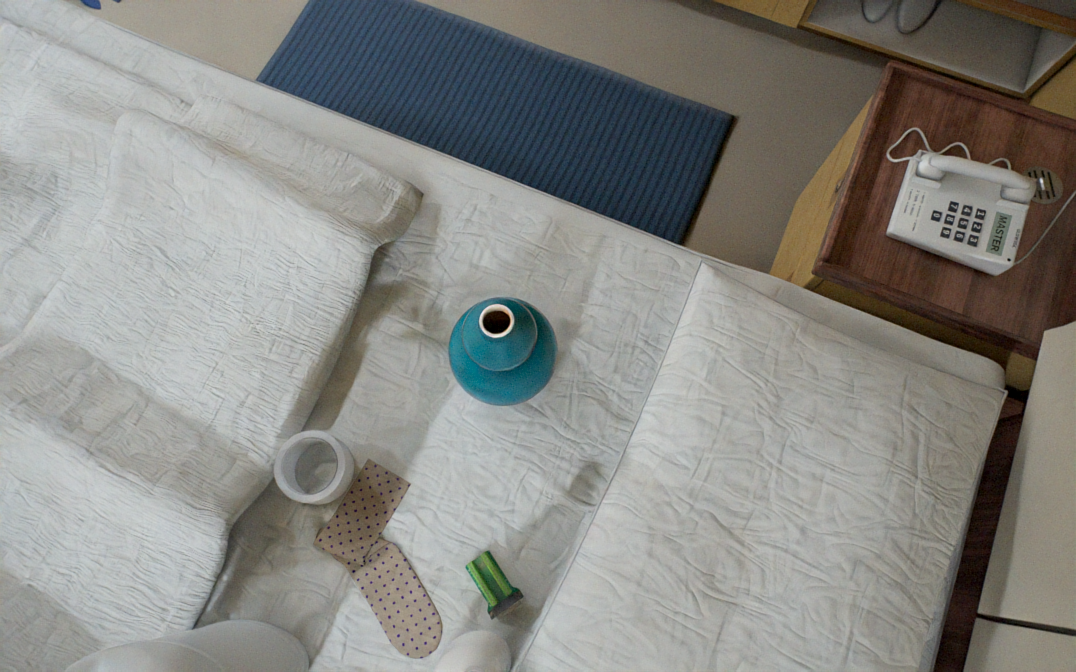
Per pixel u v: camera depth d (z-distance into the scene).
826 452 0.852
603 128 1.869
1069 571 0.768
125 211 1.057
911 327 1.194
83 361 0.997
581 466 0.987
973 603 1.131
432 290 1.072
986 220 1.119
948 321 1.115
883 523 0.820
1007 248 1.098
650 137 1.857
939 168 1.131
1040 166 1.195
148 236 1.053
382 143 1.158
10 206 1.084
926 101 1.238
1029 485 0.891
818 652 0.785
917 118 1.228
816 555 0.815
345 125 1.170
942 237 1.120
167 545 0.920
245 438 0.969
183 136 1.013
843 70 1.923
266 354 1.002
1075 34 1.631
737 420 0.871
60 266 1.075
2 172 1.083
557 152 1.852
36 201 1.094
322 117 1.174
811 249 1.294
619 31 1.976
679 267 1.078
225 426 0.971
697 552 0.824
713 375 0.897
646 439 0.893
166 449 0.935
